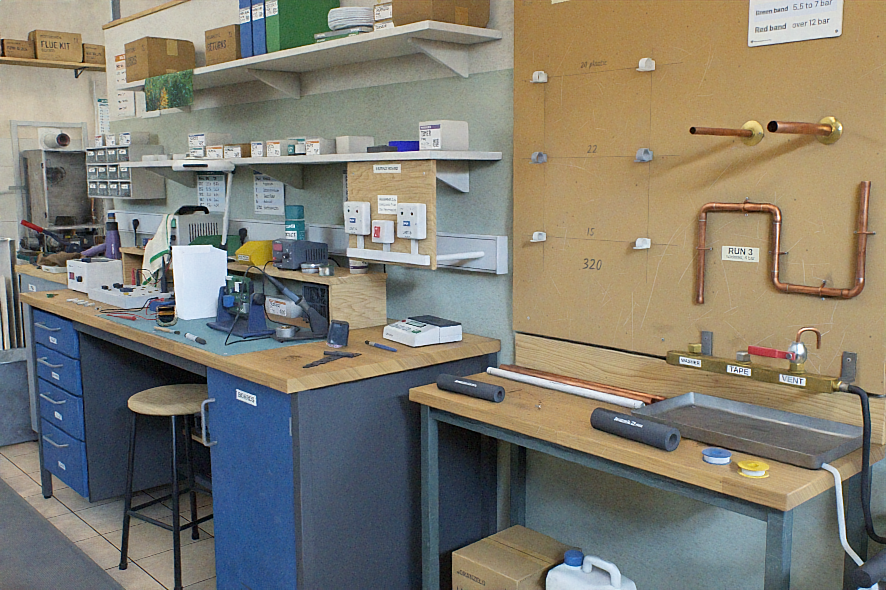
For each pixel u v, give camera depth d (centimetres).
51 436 343.6
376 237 235.1
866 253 163.2
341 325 229.3
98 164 413.0
